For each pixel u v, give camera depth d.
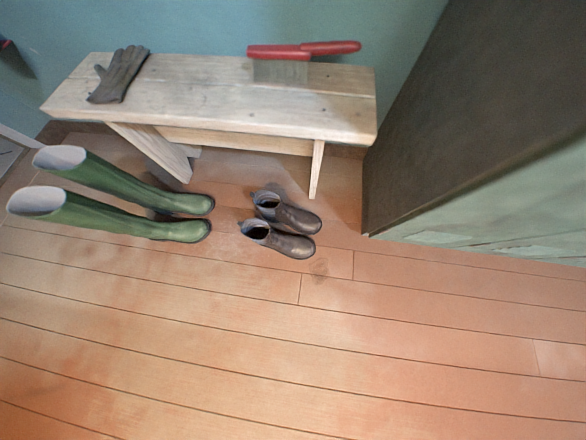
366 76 0.400
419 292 0.605
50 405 0.497
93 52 0.454
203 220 0.678
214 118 0.357
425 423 0.484
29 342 0.555
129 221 0.485
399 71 0.434
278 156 0.808
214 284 0.619
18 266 0.643
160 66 0.423
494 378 0.517
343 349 0.552
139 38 0.435
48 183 0.773
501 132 0.192
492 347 0.545
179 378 0.525
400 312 0.584
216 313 0.587
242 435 0.479
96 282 0.622
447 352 0.543
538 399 0.495
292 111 0.361
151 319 0.581
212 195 0.741
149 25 0.406
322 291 0.609
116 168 0.458
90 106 0.377
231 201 0.731
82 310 0.590
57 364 0.535
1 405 0.494
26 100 0.692
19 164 0.815
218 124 0.367
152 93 0.387
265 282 0.620
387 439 0.473
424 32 0.354
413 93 0.400
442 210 0.292
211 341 0.559
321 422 0.488
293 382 0.524
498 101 0.199
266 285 0.617
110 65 0.408
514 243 0.409
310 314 0.585
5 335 0.561
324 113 0.359
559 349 0.538
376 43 0.387
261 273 0.631
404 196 0.389
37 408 0.494
